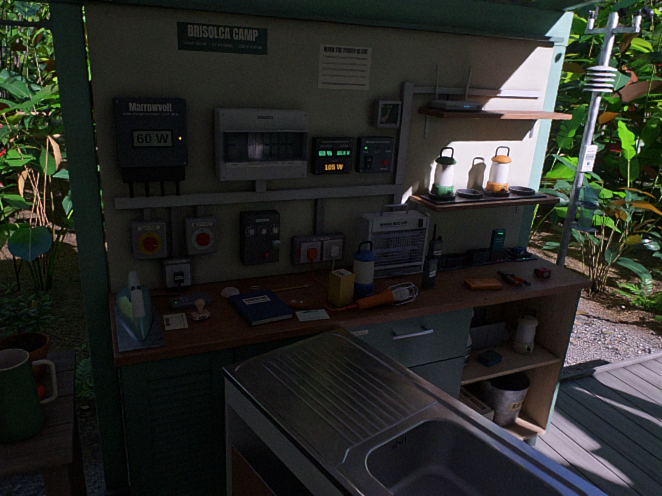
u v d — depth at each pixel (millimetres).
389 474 1255
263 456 1625
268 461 1647
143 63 1640
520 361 2317
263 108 1833
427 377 2009
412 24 1921
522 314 2349
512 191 2311
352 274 1825
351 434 1228
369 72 1955
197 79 1720
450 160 2085
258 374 1439
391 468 1254
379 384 1426
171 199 1790
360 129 2019
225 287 1943
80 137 1647
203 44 1691
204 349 1562
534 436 2461
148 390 1553
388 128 2066
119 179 1725
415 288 1922
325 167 1973
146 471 1639
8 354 1291
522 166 2414
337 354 1561
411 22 1979
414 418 1300
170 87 1695
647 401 2938
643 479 2360
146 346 1510
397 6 1935
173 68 1680
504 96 2242
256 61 1777
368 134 2040
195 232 1825
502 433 1251
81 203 1712
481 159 2304
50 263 4126
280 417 1264
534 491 1139
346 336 1659
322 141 1934
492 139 2292
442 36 2028
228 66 1746
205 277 1963
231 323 1681
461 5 2039
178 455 1678
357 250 1910
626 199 4831
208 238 1835
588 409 2845
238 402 1409
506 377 2619
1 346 1491
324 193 2019
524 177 2441
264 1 1742
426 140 2156
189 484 1734
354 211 2130
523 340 2360
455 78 2114
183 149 1716
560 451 2508
